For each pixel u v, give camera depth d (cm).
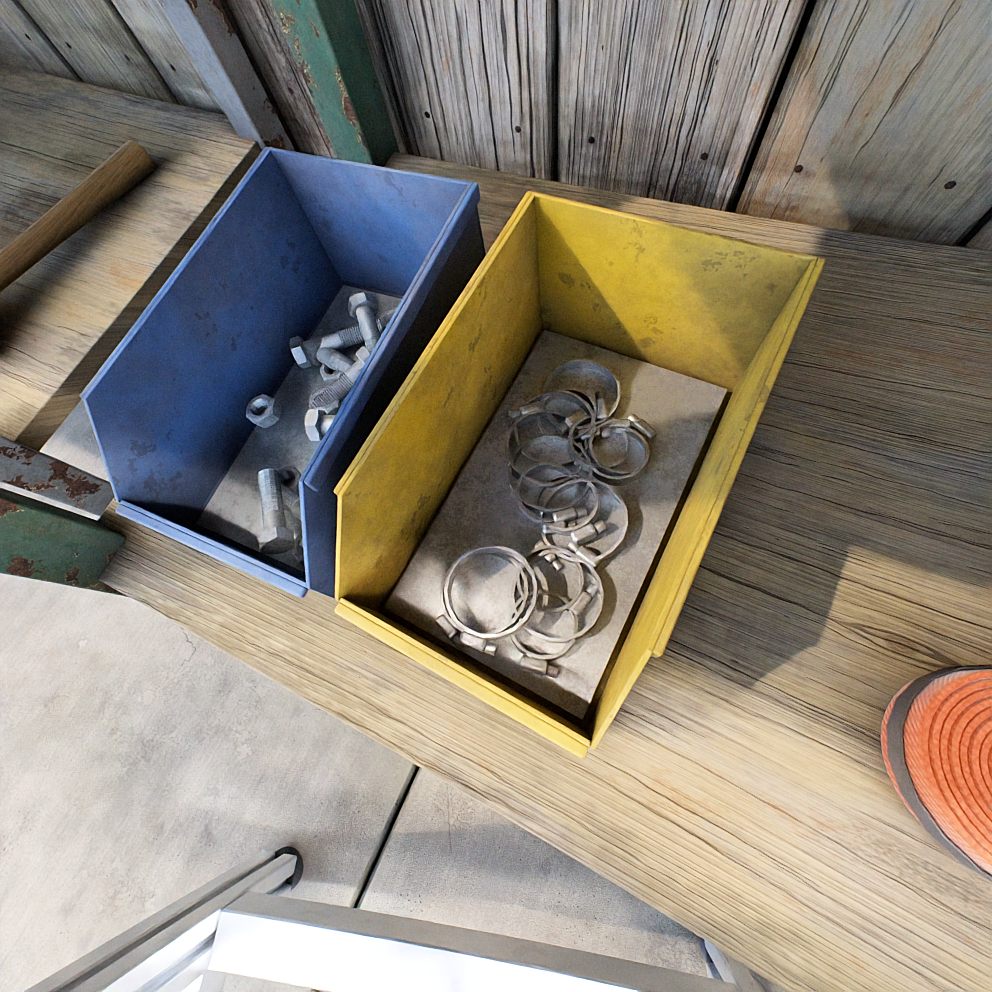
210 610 38.3
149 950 33.3
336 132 50.7
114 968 31.5
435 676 34.0
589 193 47.7
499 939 38.0
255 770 55.7
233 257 36.4
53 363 51.3
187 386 36.4
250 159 59.7
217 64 52.6
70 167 62.9
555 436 36.7
